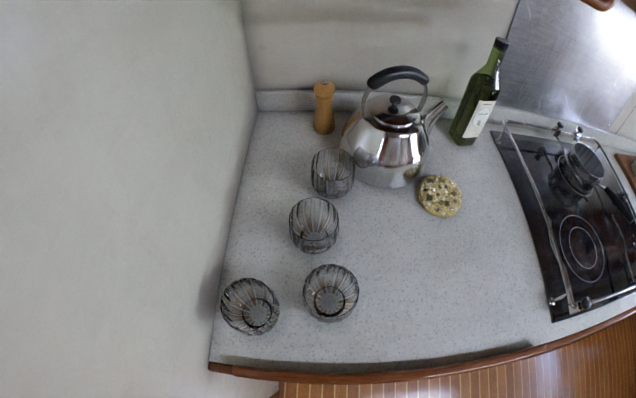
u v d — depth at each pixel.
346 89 0.654
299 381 0.336
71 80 0.135
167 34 0.251
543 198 0.524
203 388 0.343
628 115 0.523
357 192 0.554
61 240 0.137
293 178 0.577
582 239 0.454
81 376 0.130
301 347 0.393
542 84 0.543
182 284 0.321
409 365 0.367
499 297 0.415
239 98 0.541
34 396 0.080
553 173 0.567
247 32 0.530
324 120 0.614
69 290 0.139
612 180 0.550
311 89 0.659
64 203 0.141
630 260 0.398
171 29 0.257
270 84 0.650
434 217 0.516
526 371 0.974
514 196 0.537
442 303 0.421
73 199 0.151
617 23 0.309
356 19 0.498
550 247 0.453
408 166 0.510
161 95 0.262
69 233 0.146
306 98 0.665
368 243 0.491
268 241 0.498
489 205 0.527
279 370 0.348
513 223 0.499
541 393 0.880
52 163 0.129
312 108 0.691
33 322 0.101
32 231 0.111
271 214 0.530
